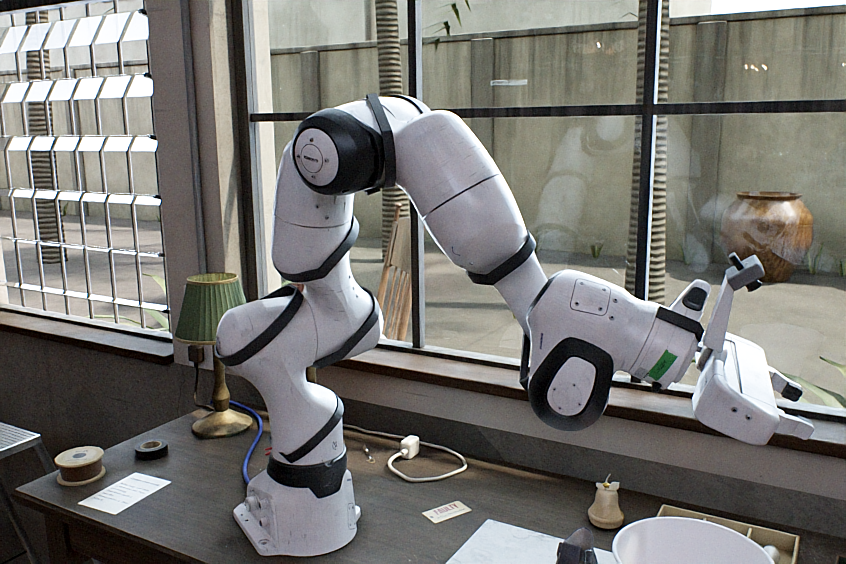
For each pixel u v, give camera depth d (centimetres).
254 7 181.6
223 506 129.1
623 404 134.3
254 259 184.8
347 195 101.5
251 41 176.6
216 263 181.7
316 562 112.2
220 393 160.4
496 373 151.9
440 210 86.7
